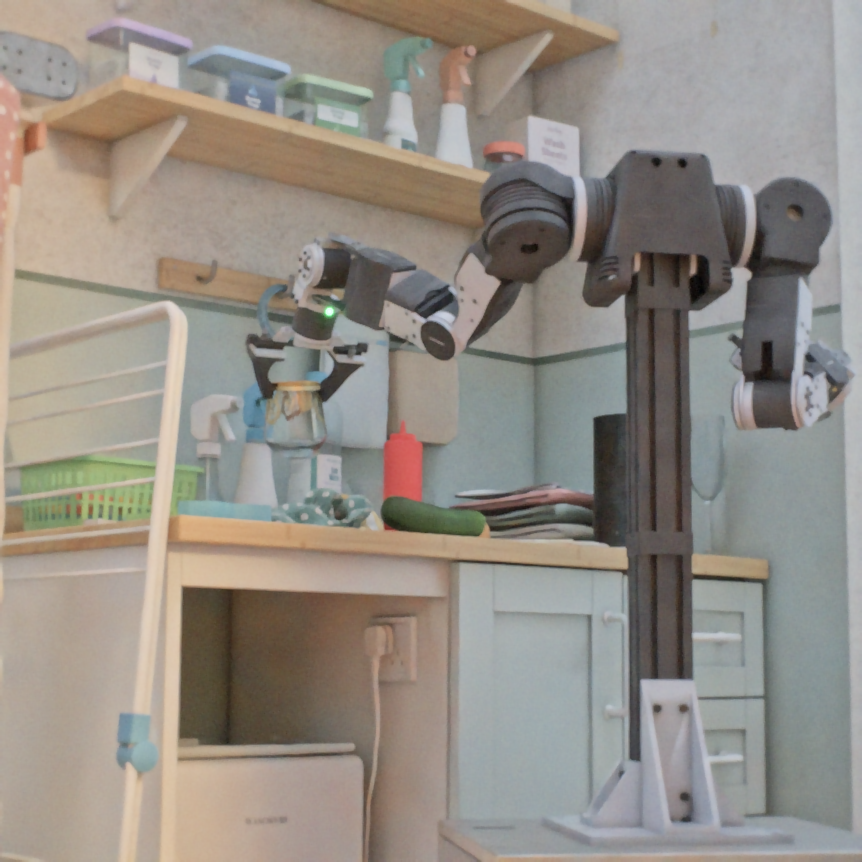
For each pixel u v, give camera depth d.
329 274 2.240
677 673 1.923
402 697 2.237
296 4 2.733
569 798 2.285
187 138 2.455
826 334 2.562
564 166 2.913
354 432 2.670
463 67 2.770
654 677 1.919
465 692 2.170
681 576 1.937
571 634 2.316
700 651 2.492
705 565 2.493
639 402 1.948
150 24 2.541
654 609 1.929
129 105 2.311
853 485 2.518
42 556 2.127
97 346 2.430
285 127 2.420
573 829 1.863
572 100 3.007
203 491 2.528
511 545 2.234
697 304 2.014
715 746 2.496
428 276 2.188
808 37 2.637
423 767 2.194
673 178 1.956
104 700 1.989
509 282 2.032
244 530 1.953
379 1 2.752
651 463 1.950
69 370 2.397
